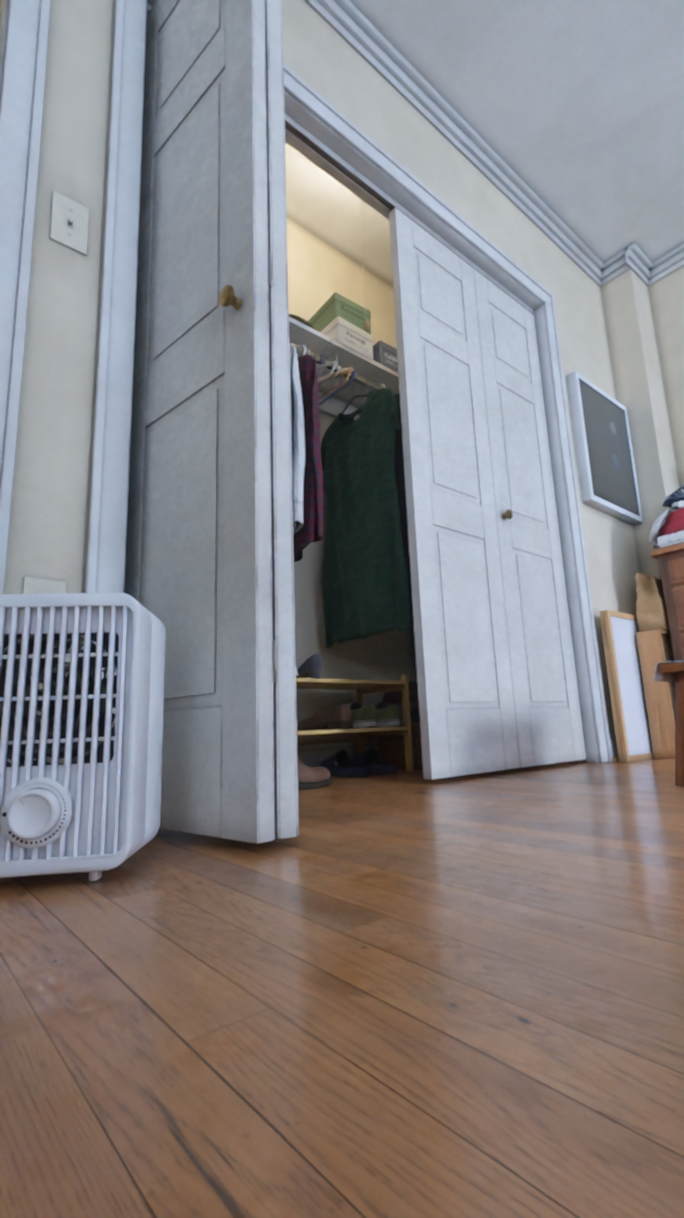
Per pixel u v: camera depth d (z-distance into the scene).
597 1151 0.231
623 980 0.378
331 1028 0.331
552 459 2.423
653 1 1.911
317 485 1.753
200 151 1.173
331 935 0.477
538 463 2.352
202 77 1.206
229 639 0.900
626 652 2.312
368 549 2.091
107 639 0.742
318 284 2.696
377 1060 0.298
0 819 0.671
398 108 2.049
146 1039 0.327
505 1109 0.257
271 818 0.825
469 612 1.863
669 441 2.834
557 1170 0.222
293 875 0.675
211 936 0.486
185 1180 0.224
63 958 0.452
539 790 1.388
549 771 1.875
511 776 1.755
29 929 0.524
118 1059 0.309
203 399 1.045
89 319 1.151
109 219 1.200
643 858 0.695
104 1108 0.269
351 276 2.865
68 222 1.153
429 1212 0.205
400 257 1.967
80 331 1.134
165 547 1.067
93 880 0.685
